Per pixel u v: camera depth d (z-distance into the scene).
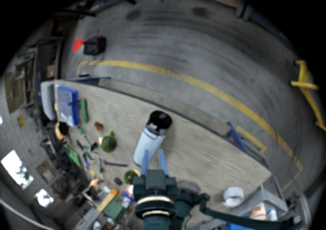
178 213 0.396
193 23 0.515
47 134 2.075
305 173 0.478
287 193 0.801
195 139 0.382
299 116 0.400
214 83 0.822
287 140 0.624
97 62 1.136
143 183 0.186
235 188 0.395
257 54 0.423
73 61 1.256
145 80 1.081
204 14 0.389
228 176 0.394
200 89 0.914
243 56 0.526
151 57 0.903
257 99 0.679
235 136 0.669
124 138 0.530
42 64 1.050
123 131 0.509
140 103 0.397
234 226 0.477
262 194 0.342
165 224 0.125
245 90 0.706
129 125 0.475
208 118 0.847
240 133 0.939
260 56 0.416
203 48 0.664
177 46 0.744
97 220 1.629
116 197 2.051
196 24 0.512
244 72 0.616
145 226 0.123
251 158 0.312
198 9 0.362
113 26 0.726
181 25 0.573
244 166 0.339
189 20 0.503
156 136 0.347
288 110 0.492
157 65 0.937
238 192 0.371
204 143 0.374
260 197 0.344
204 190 0.490
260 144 0.863
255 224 0.120
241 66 0.598
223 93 0.833
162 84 1.039
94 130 0.613
